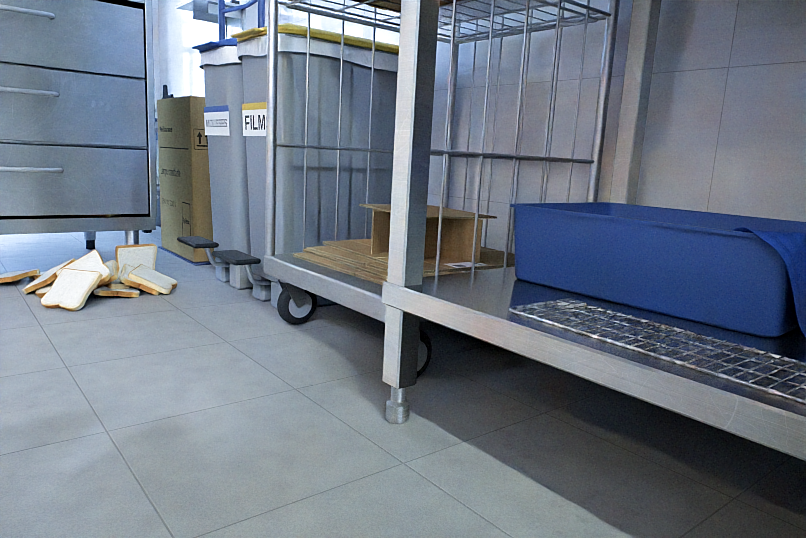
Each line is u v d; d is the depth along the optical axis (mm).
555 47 1140
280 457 795
